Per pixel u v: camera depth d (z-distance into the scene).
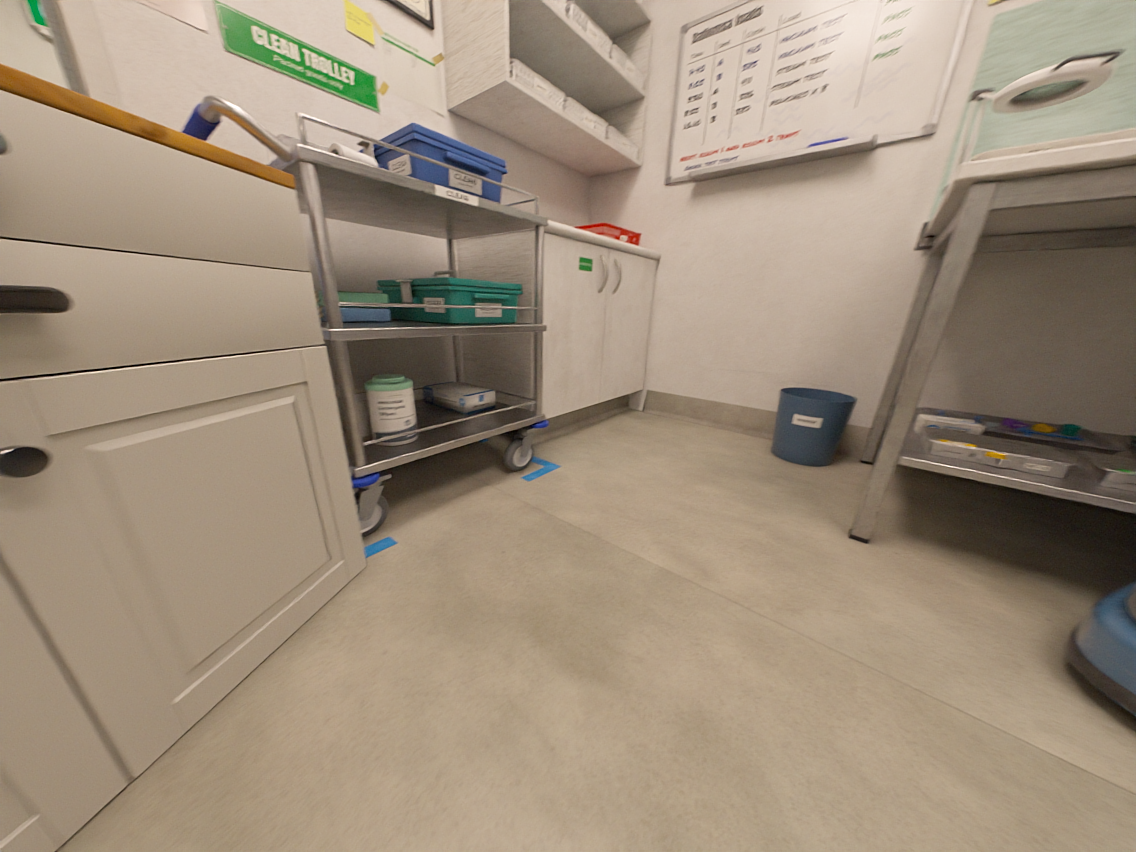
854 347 1.398
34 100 0.317
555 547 0.860
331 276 0.671
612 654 0.598
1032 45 1.000
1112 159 0.563
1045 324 1.102
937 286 0.729
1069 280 1.057
